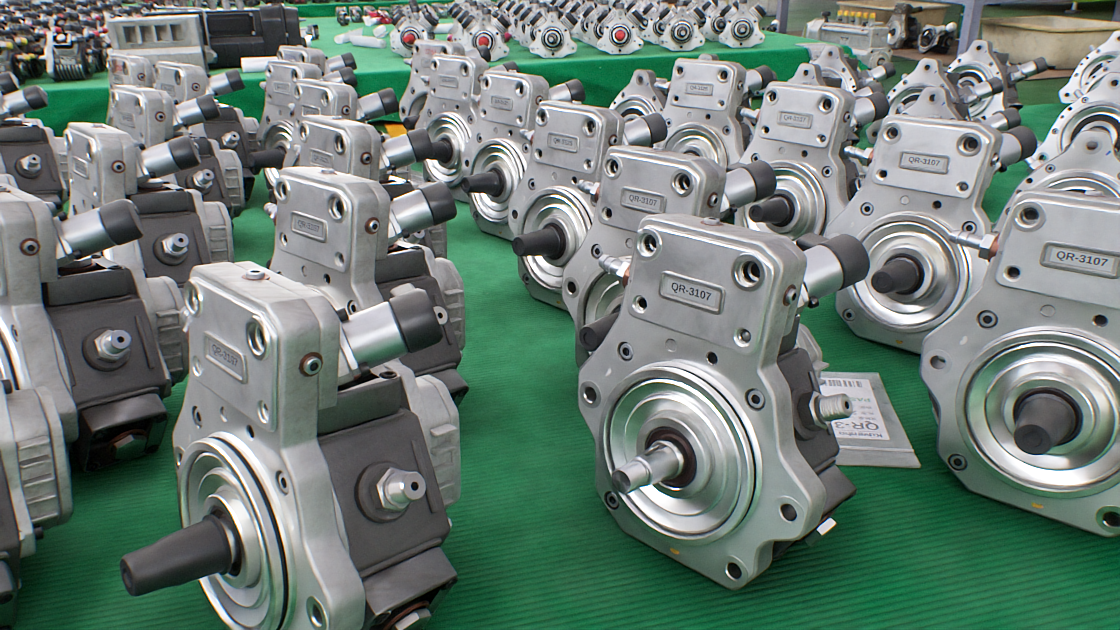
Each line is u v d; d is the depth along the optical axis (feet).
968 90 4.364
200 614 1.494
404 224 1.825
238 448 1.272
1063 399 1.592
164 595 1.540
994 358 1.649
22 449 1.449
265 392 1.180
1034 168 2.859
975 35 10.408
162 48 7.721
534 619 1.464
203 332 1.278
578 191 2.536
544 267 2.670
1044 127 5.039
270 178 3.823
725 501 1.452
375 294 1.796
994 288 1.647
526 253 2.505
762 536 1.434
